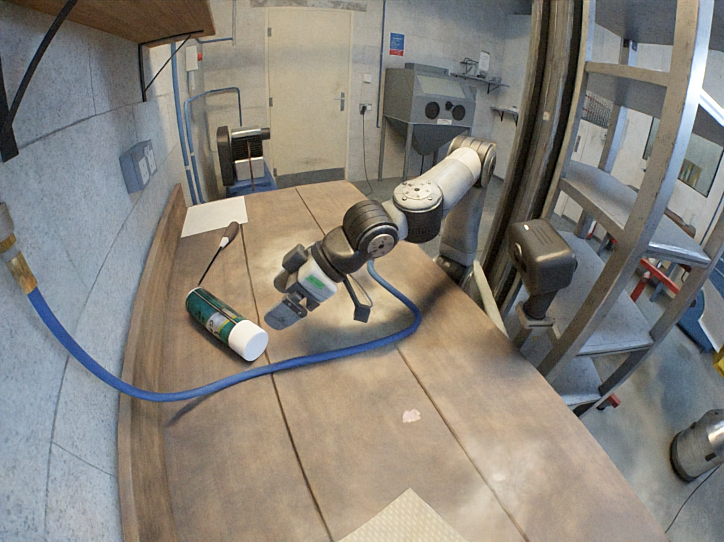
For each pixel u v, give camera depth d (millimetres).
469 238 652
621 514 182
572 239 800
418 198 371
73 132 250
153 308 457
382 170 3489
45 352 162
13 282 133
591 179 524
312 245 409
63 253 232
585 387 615
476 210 589
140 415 279
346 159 3316
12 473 59
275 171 3050
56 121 201
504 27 2867
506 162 3830
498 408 395
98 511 129
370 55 2649
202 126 1939
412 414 396
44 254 191
